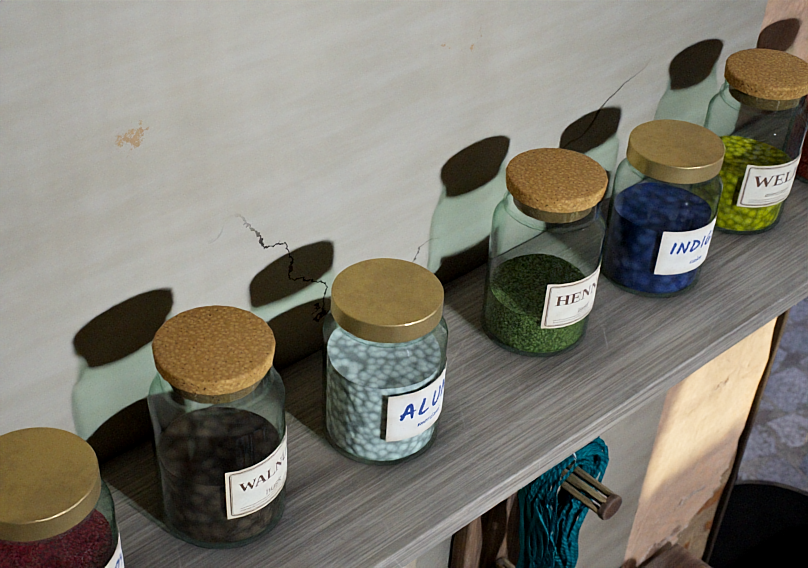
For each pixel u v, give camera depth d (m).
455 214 1.012
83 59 0.695
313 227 0.902
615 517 1.592
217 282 0.863
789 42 1.265
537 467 0.896
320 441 0.900
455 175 0.985
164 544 0.821
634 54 1.068
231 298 0.882
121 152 0.748
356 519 0.842
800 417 3.093
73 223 0.751
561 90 1.022
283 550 0.820
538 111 1.016
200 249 0.835
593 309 1.029
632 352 0.987
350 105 0.862
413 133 0.923
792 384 3.189
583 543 1.564
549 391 0.949
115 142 0.741
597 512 1.159
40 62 0.678
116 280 0.799
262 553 0.817
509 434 0.911
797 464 2.968
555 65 0.999
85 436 0.854
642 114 1.127
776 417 3.094
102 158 0.740
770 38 1.233
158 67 0.733
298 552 0.819
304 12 0.789
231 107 0.788
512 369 0.967
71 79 0.697
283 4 0.773
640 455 1.541
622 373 0.967
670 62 1.113
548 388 0.951
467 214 1.024
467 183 1.001
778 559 2.627
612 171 1.143
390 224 0.961
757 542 2.629
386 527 0.838
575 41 1.000
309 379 0.952
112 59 0.709
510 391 0.947
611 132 1.108
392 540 0.829
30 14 0.659
